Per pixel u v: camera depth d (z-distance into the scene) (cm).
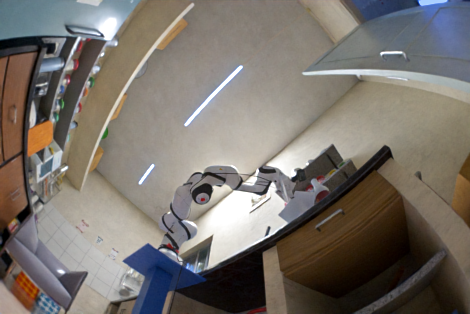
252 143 263.6
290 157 229.3
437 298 21.2
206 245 247.5
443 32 21.6
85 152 199.7
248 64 217.8
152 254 65.3
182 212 93.6
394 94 134.3
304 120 246.3
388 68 46.0
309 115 242.9
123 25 128.5
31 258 47.7
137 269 73.9
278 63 215.4
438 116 74.7
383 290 51.8
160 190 305.1
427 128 82.1
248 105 241.0
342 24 145.3
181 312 82.8
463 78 14.0
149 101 240.1
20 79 29.9
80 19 41.2
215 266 77.5
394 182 42.5
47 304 62.7
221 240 209.7
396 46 48.0
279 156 255.7
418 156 81.0
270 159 271.9
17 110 37.0
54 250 133.7
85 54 105.6
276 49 207.5
